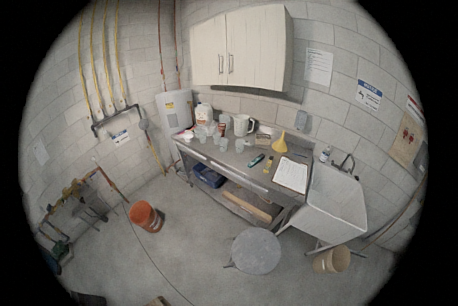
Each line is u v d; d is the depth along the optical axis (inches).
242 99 43.95
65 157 21.68
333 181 30.43
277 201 27.53
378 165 16.97
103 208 45.08
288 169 28.30
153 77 47.22
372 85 10.32
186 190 66.20
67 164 23.13
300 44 19.34
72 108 19.48
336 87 19.96
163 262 34.04
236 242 24.44
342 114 22.52
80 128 26.39
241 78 28.09
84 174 32.81
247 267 19.23
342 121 23.46
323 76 20.96
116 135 44.22
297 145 37.65
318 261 26.11
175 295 22.85
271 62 20.80
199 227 48.99
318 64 19.83
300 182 24.60
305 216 23.52
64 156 21.07
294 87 29.14
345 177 26.49
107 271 20.73
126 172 55.39
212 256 38.36
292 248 37.34
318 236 23.26
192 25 32.60
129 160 55.11
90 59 16.13
